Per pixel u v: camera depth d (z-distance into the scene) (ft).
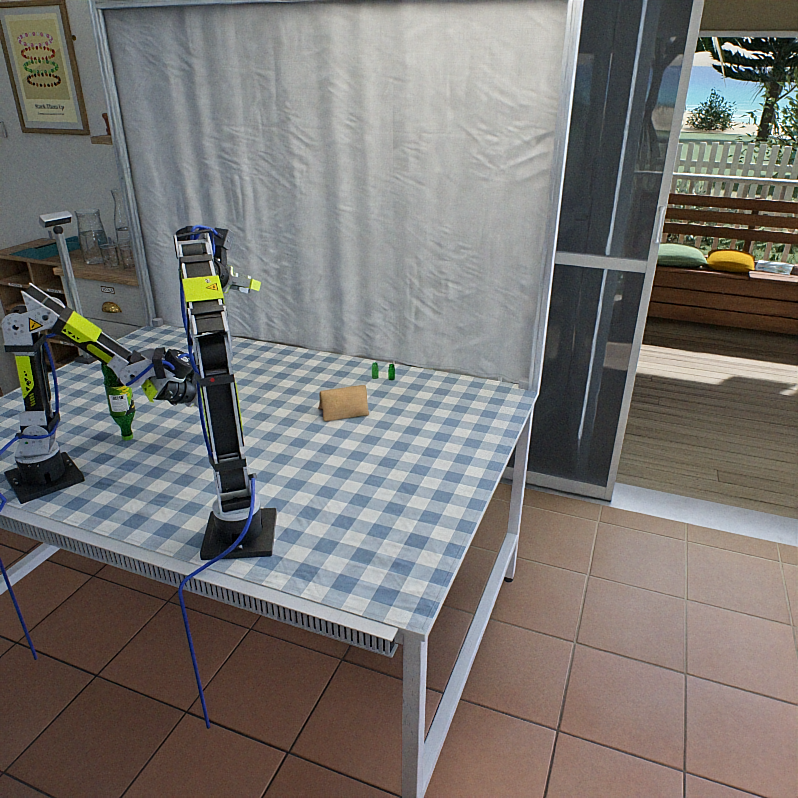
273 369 6.868
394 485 5.001
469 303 6.456
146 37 6.498
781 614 7.093
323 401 5.828
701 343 13.949
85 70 8.932
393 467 5.222
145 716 5.975
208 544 4.309
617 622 7.000
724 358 13.244
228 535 4.275
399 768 5.544
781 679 6.339
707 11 13.310
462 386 6.519
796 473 9.539
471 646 5.819
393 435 5.667
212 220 7.125
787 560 7.868
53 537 4.548
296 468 5.206
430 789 5.382
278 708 6.060
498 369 6.681
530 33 5.224
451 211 6.133
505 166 5.768
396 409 6.088
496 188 5.860
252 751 5.676
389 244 6.503
